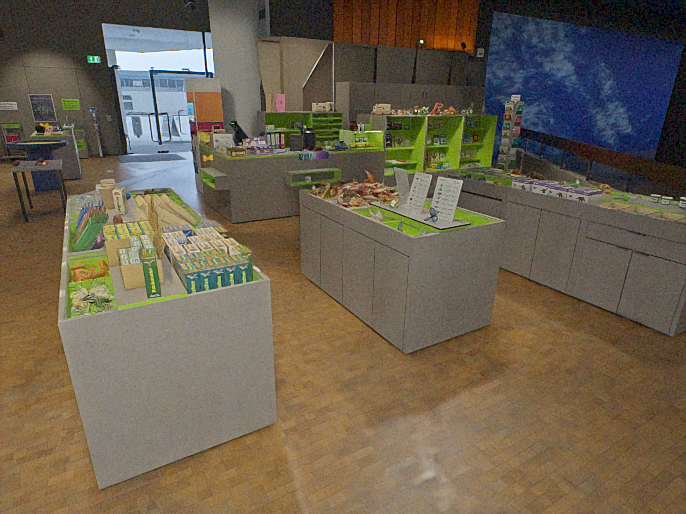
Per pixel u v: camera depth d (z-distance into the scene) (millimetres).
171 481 2037
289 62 8382
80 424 2382
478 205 4808
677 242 3203
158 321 1864
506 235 4544
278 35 8484
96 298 2052
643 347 3217
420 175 3249
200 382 2063
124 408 1906
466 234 2994
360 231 3301
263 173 6189
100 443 1898
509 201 4455
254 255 4981
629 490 2026
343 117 8907
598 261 3740
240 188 6081
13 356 2991
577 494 2001
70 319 1687
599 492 2013
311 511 1899
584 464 2168
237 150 5921
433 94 9656
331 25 8974
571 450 2254
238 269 2014
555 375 2871
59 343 3156
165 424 2036
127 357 1842
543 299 3977
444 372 2886
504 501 1960
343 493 1988
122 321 1785
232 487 2010
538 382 2797
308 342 3217
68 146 9080
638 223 3413
